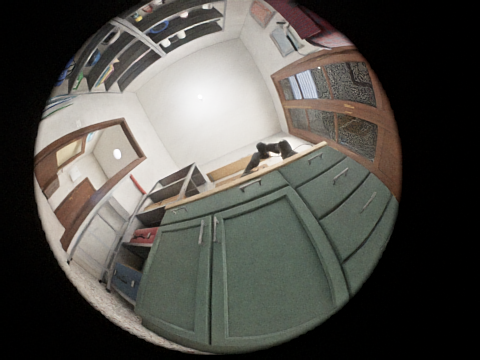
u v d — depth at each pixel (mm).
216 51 1578
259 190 520
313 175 407
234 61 1715
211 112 2329
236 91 2088
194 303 183
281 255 243
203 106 2258
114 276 373
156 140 2432
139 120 1971
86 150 2051
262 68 1644
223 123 2453
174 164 2880
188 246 421
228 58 1678
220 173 1892
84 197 1865
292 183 447
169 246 453
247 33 1018
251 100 2177
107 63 399
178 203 727
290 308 80
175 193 1595
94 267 299
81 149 1474
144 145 1967
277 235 308
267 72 1597
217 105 2252
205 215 551
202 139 2635
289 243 261
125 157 2804
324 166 400
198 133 2562
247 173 1064
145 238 772
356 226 126
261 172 609
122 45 327
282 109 1955
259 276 218
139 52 642
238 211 473
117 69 688
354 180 231
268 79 1744
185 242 447
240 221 434
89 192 2143
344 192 242
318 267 141
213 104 2240
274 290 158
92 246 441
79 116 557
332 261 119
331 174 342
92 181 2394
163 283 269
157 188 1945
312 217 274
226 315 125
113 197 922
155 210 1140
